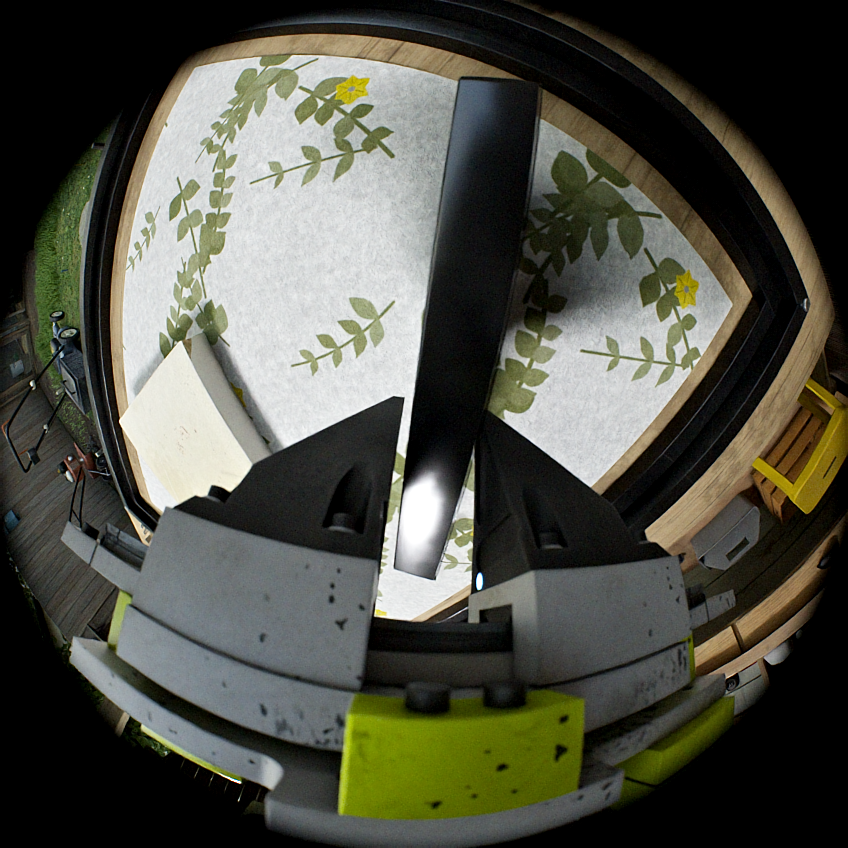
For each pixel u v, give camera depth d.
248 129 0.072
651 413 0.115
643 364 0.105
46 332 1.051
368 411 0.085
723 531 0.680
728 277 0.075
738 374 0.086
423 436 0.071
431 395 0.065
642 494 0.129
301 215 0.097
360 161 0.083
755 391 0.077
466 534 0.172
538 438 0.132
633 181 0.069
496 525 0.064
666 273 0.083
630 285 0.091
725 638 0.383
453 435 0.069
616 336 0.103
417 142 0.077
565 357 0.112
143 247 0.105
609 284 0.093
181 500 0.190
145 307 0.126
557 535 0.051
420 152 0.079
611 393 0.115
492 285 0.051
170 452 0.160
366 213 0.095
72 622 0.814
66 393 1.102
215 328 0.128
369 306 0.114
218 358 0.137
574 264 0.092
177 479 0.175
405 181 0.086
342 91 0.064
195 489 0.174
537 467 0.072
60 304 0.995
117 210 0.087
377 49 0.051
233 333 0.128
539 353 0.113
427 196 0.089
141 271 0.113
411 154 0.080
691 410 0.105
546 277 0.097
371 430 0.076
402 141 0.077
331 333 0.122
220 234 0.102
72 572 1.138
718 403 0.096
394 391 0.132
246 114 0.067
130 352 0.146
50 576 0.875
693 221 0.069
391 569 0.205
